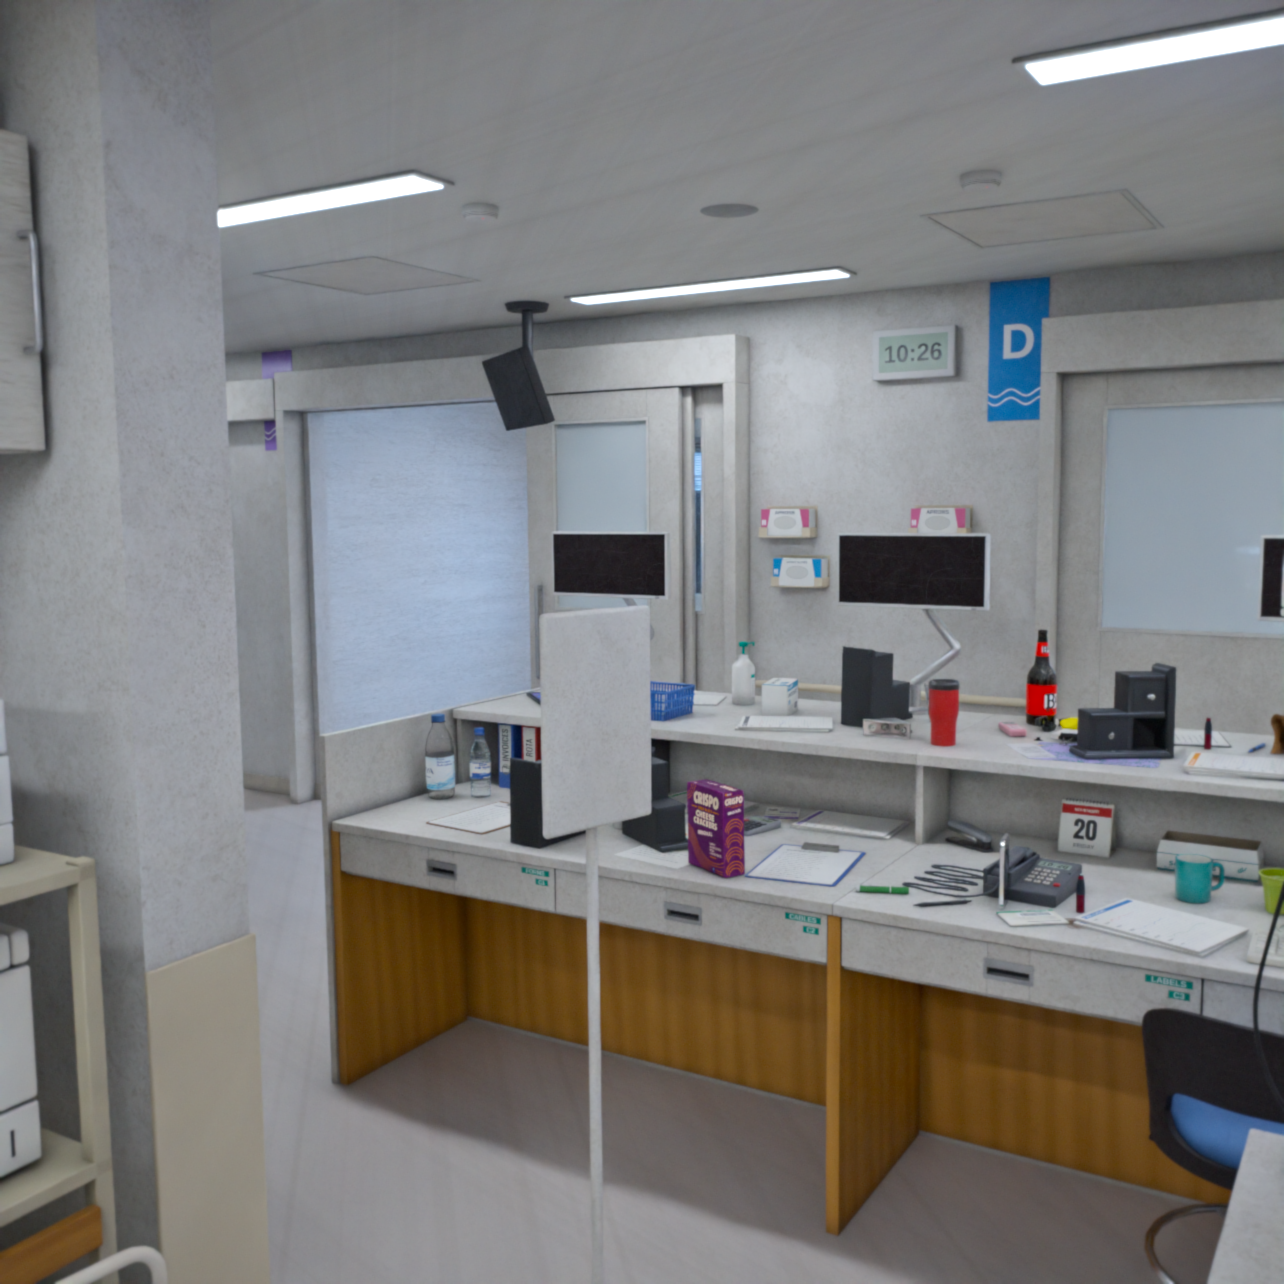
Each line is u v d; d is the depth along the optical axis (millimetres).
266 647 7606
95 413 2043
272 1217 3098
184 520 2138
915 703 3986
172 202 2088
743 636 5879
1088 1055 3218
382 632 8911
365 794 3851
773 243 4444
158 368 2080
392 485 8928
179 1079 2168
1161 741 3285
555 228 4171
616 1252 2941
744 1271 2864
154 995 2117
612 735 2348
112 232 1997
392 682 9022
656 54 2559
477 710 4124
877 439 5532
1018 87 2784
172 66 2076
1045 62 2591
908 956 2842
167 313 2090
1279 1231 1422
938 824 3515
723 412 5735
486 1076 3851
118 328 2014
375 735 3876
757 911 3028
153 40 2044
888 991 3213
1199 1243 2956
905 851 3342
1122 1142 3195
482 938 4211
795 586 5705
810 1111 3612
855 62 2616
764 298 5646
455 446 9486
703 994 3789
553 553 4600
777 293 5514
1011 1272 2852
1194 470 4869
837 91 2800
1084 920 2747
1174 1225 3030
